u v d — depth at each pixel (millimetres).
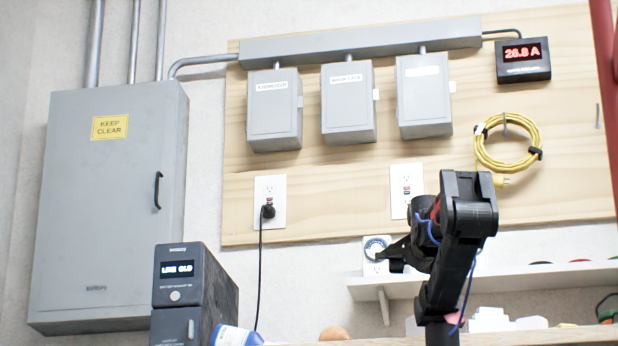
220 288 2540
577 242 2697
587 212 2704
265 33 3116
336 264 2791
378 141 2890
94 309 2736
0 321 2899
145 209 2822
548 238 2715
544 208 2729
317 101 2974
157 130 2912
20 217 3021
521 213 2735
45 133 3118
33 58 3233
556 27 2929
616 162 1176
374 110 2882
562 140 2794
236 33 3135
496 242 2735
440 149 2848
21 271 2952
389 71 2970
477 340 2135
